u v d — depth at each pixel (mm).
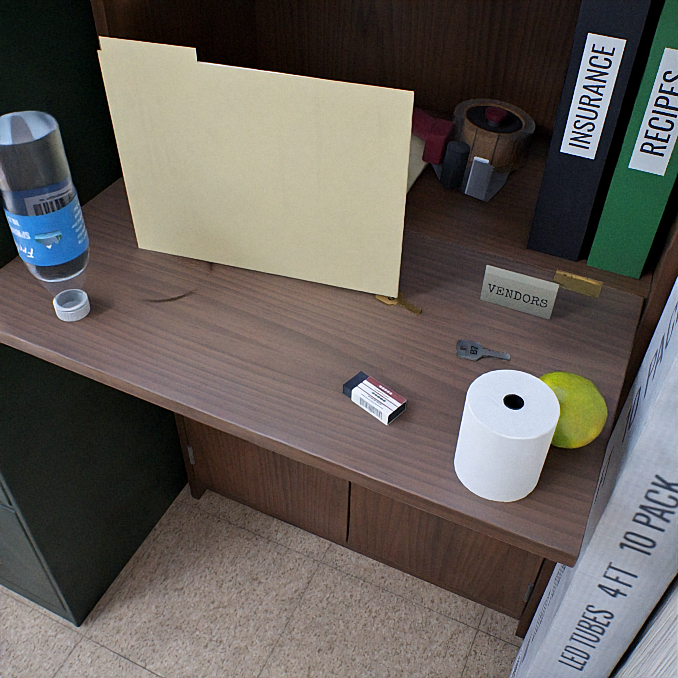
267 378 676
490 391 560
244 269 793
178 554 1372
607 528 644
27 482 1014
